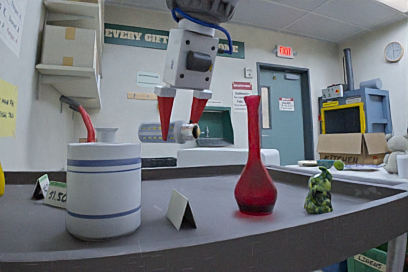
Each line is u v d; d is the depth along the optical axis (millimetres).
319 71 4095
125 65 2996
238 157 1856
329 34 3890
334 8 3059
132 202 251
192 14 308
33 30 1099
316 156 3864
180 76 325
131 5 3050
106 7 2993
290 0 2924
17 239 218
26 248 201
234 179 590
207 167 642
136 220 256
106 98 2877
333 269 1516
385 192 316
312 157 3824
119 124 2894
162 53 3175
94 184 231
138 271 152
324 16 3281
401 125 3209
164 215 317
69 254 144
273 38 3828
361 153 1725
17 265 129
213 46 344
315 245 203
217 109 3332
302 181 474
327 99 3805
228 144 3203
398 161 1195
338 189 394
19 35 918
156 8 3138
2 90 789
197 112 377
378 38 3560
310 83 3990
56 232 246
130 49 3039
